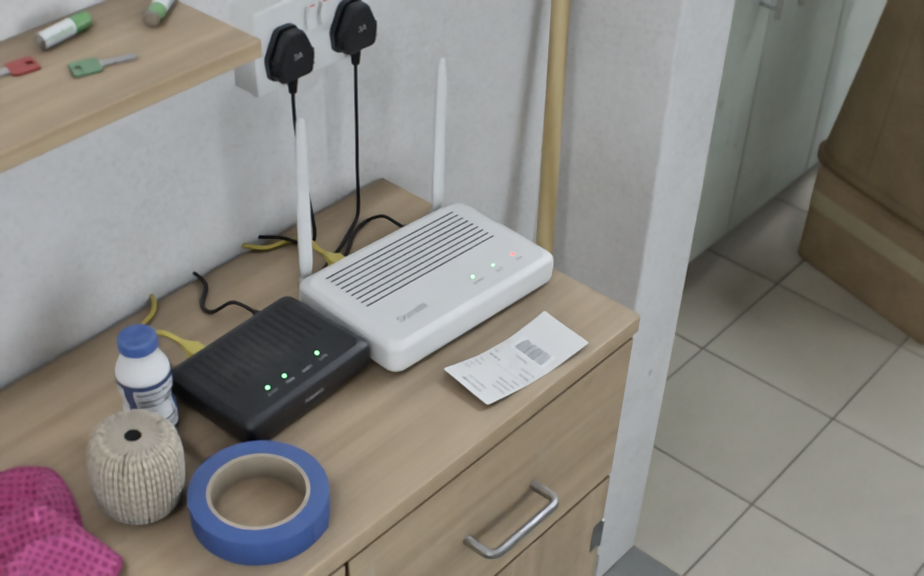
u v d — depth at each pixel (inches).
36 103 33.83
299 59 44.36
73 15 37.01
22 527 36.43
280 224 51.10
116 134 42.21
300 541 37.40
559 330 46.29
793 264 107.58
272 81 44.65
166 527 38.30
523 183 64.42
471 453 41.84
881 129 97.79
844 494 86.10
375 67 51.22
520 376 44.55
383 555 40.39
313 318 44.59
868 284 102.36
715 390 94.28
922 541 82.78
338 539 38.25
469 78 56.63
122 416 37.89
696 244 99.97
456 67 55.50
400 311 44.92
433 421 42.57
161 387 39.76
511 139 61.65
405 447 41.53
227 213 48.34
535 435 45.20
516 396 43.72
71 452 40.64
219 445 41.23
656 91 57.33
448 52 54.55
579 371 45.54
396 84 52.79
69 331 44.60
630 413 70.70
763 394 94.11
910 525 83.92
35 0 37.20
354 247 50.32
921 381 95.94
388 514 39.32
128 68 35.57
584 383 46.47
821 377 95.90
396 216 52.17
